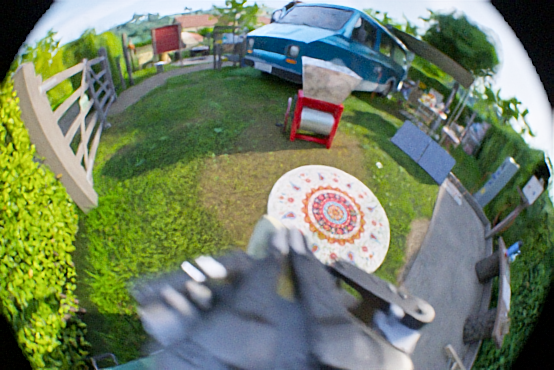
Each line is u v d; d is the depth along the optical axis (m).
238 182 1.267
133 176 1.195
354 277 0.069
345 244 1.054
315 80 1.197
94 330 0.453
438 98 3.061
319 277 0.063
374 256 1.015
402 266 0.982
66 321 0.320
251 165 1.409
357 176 1.502
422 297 0.822
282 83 2.972
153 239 0.916
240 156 1.465
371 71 2.732
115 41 2.263
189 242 0.940
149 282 0.055
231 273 0.076
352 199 1.291
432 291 0.844
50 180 0.463
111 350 0.426
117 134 1.567
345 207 1.244
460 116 4.822
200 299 0.064
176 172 1.260
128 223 0.943
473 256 1.039
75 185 0.711
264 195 1.234
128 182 1.149
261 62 2.426
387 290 0.058
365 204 1.282
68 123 1.882
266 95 2.480
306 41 1.714
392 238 1.123
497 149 1.944
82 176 0.810
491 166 2.190
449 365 0.393
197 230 1.005
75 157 0.763
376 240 1.093
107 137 1.526
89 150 1.345
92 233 0.791
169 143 1.491
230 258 0.081
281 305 0.055
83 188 0.794
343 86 1.182
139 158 1.333
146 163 1.302
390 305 0.051
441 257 1.031
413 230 1.191
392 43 2.440
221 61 3.375
